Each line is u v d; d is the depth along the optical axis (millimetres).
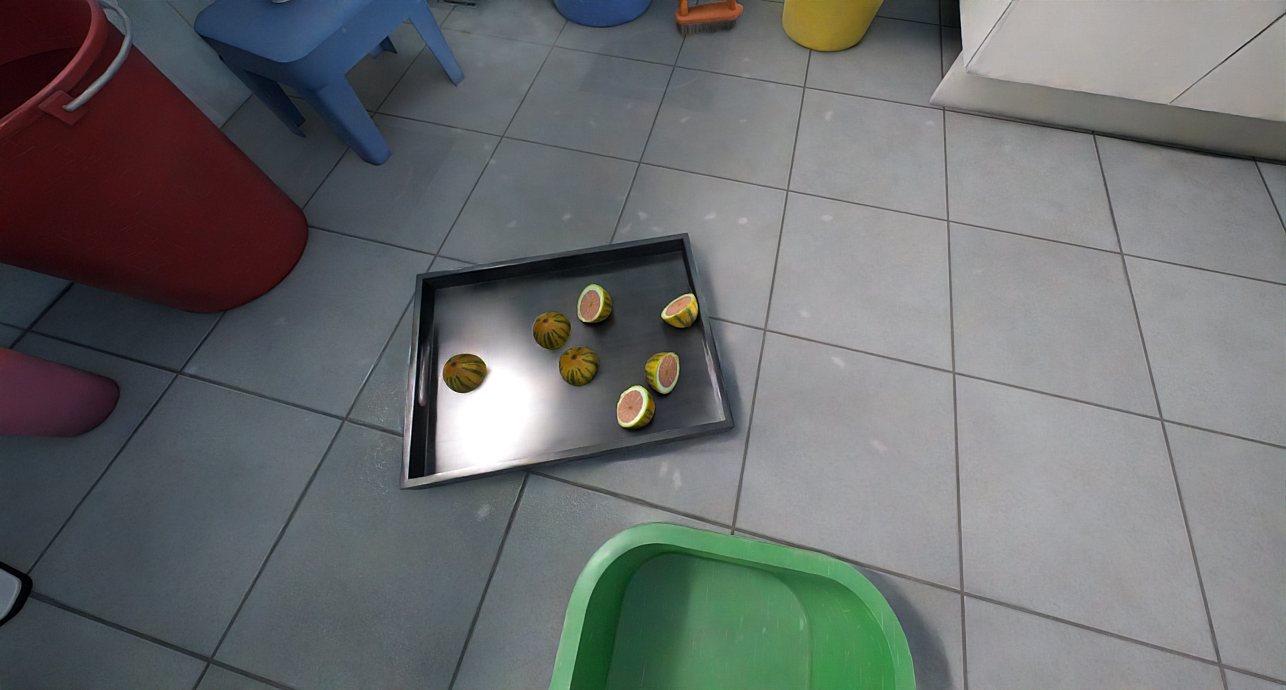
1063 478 533
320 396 584
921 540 506
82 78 395
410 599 484
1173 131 750
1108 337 612
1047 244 680
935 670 454
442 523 517
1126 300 637
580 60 877
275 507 525
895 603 479
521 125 800
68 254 456
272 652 464
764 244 684
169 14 700
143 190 463
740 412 571
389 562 500
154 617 478
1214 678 450
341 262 675
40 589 491
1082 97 737
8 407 481
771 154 765
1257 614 473
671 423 551
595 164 758
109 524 519
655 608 476
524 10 950
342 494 531
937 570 493
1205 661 456
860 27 841
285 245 645
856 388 583
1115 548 501
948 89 781
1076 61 644
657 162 759
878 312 632
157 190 474
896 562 496
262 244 608
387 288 654
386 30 680
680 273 646
